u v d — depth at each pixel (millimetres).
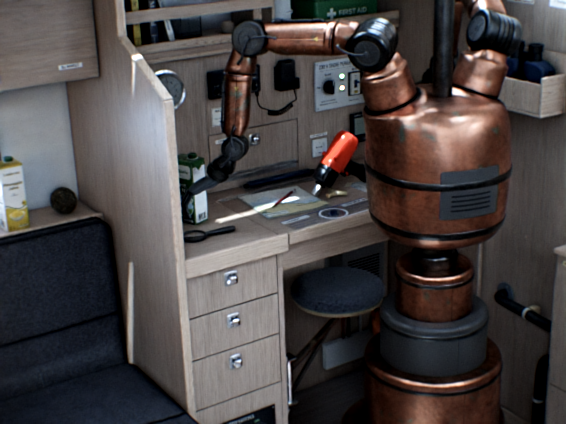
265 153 3198
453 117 2393
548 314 3028
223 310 2692
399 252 3576
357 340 3642
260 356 2811
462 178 2420
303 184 3178
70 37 2568
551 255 2963
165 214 2480
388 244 3623
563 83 2759
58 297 2754
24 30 2495
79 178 2966
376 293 3147
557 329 2888
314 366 3589
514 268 3111
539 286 3034
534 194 2968
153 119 2417
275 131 3196
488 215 2495
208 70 2996
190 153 2828
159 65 2899
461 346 2644
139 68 2414
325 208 2954
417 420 2672
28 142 2874
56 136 2918
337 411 3439
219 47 2961
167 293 2580
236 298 2706
